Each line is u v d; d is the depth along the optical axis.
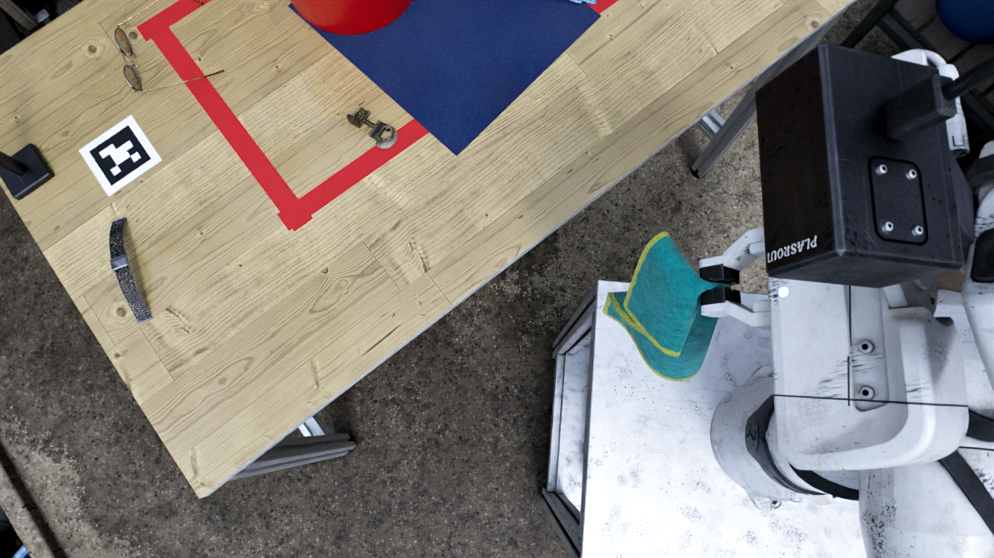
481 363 1.577
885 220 0.175
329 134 0.879
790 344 0.312
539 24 0.907
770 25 0.905
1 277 1.640
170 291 0.835
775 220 0.196
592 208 1.657
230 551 1.491
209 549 1.493
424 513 1.504
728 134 1.438
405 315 0.824
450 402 1.558
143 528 1.505
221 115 0.887
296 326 0.823
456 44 0.902
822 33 1.040
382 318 0.824
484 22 0.909
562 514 1.052
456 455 1.531
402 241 0.845
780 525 0.800
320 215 0.854
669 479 0.814
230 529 1.502
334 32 0.905
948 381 0.270
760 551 0.794
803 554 0.792
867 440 0.275
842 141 0.176
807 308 0.308
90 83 0.901
